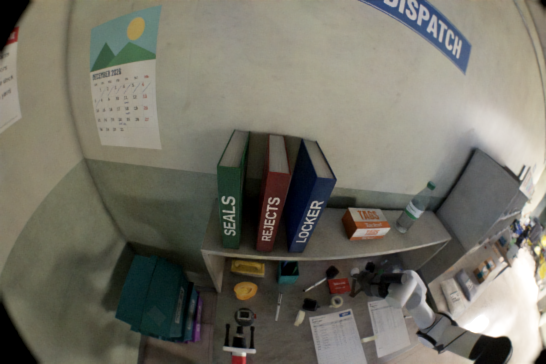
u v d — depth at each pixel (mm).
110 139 397
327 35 317
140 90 337
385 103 422
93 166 442
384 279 439
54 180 248
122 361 302
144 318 434
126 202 566
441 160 559
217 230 452
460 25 229
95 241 470
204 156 483
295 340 493
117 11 173
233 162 294
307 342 489
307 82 387
